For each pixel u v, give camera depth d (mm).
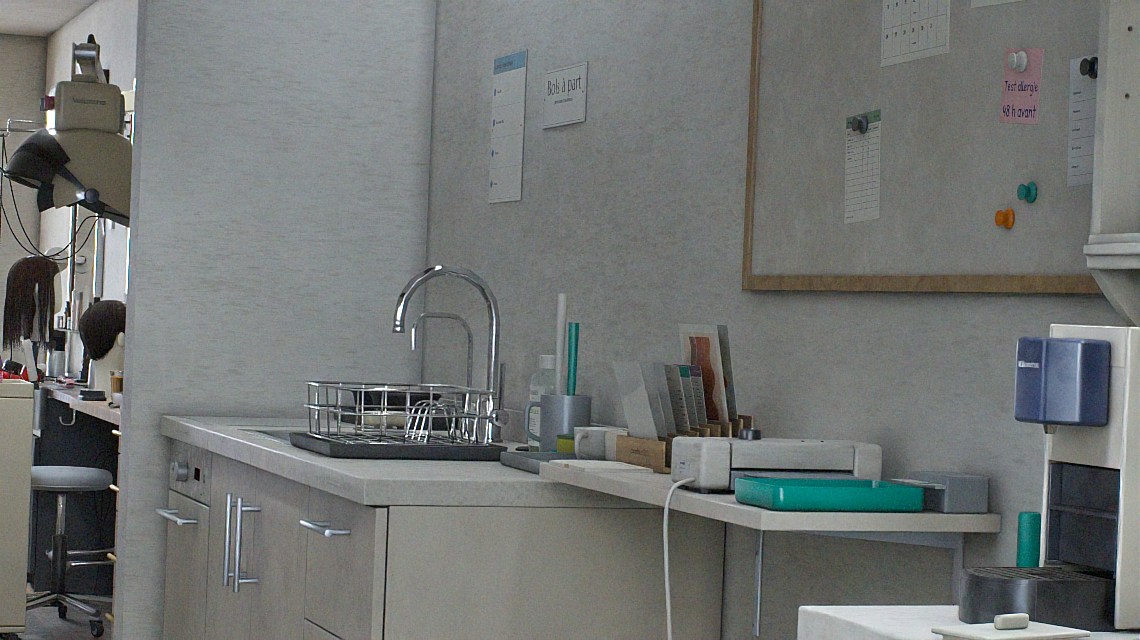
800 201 3491
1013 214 2913
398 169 5345
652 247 4070
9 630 7659
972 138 3018
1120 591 2054
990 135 2975
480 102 5024
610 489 3310
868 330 3297
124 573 5165
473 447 4034
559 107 4539
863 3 3321
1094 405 2068
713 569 3727
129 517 5163
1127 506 2054
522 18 4780
